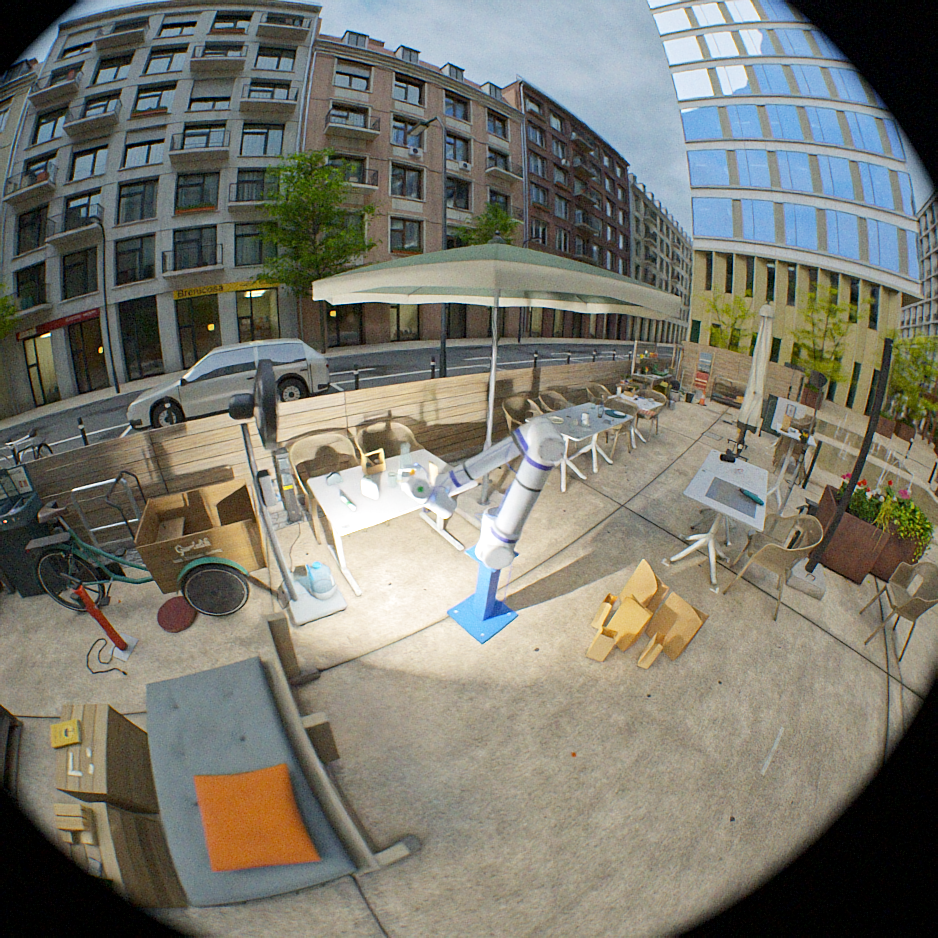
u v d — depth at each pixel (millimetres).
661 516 2936
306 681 1454
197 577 1625
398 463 2694
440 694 1454
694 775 662
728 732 796
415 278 1337
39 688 597
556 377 5069
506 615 1989
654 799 636
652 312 2345
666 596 1939
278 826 452
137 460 2131
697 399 8206
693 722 963
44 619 1089
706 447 4655
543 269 1162
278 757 781
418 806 829
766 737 622
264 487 1607
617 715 1175
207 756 683
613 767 888
